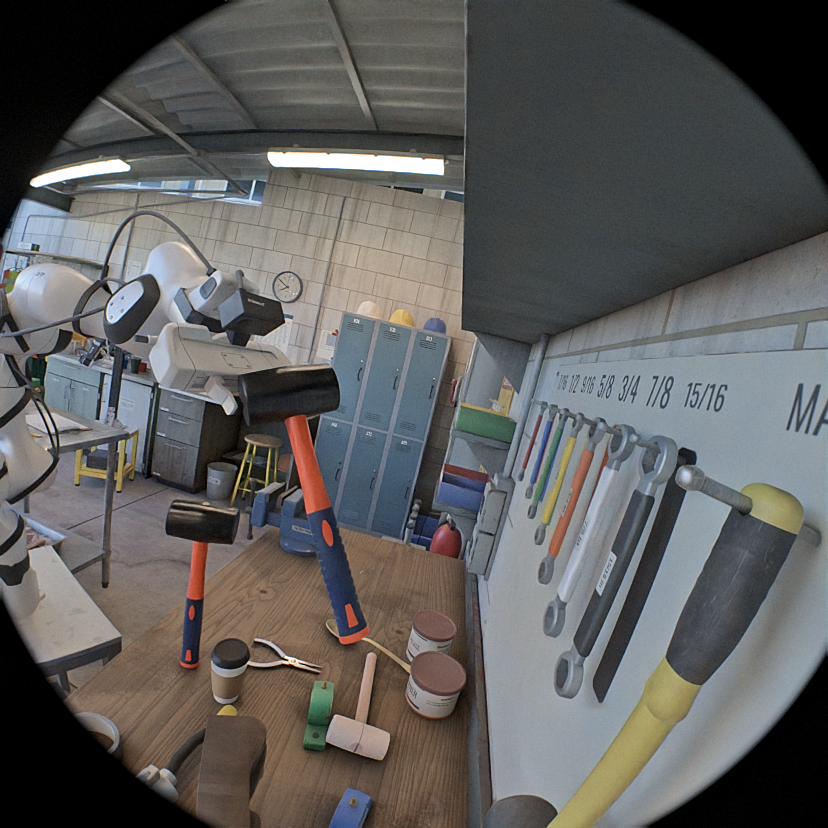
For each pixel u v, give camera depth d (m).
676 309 0.403
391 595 1.121
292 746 0.598
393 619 1.016
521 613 0.629
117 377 2.916
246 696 0.670
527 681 0.512
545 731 0.408
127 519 2.630
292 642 0.842
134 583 2.035
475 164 0.270
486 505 1.023
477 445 1.167
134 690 0.599
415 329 3.143
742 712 0.176
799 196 0.184
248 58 1.983
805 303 0.224
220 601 0.905
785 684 0.155
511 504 0.996
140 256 3.720
